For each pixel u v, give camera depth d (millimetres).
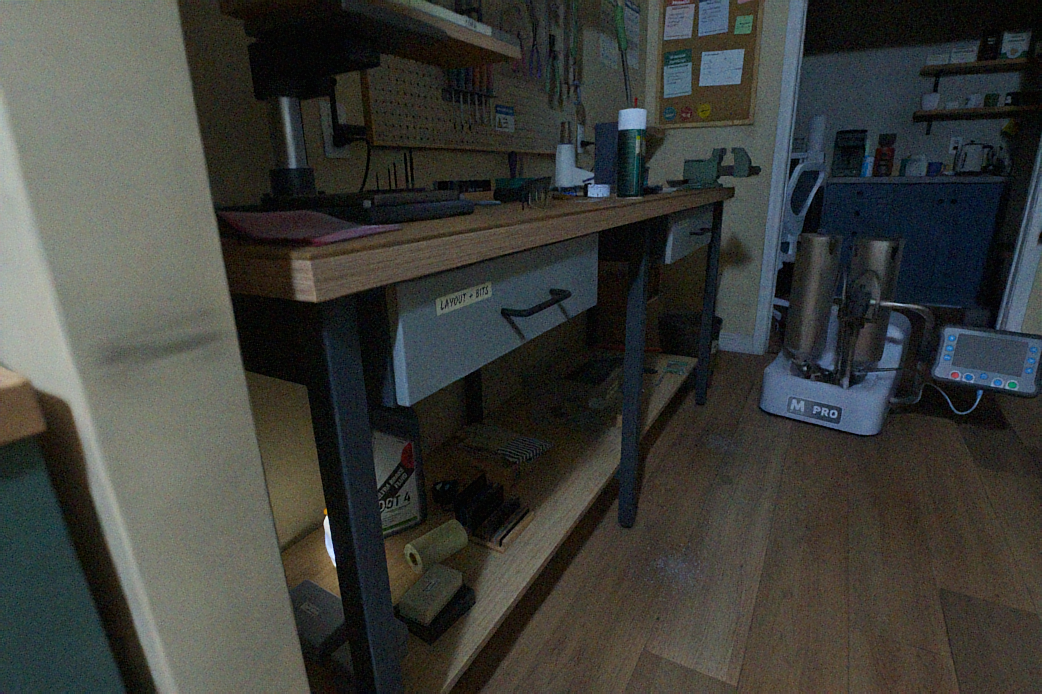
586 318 2544
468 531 1172
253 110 987
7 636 286
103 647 331
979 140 3838
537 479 1396
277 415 1127
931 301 3855
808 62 4233
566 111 2027
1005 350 1637
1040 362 1580
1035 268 2221
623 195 1195
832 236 1912
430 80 1356
